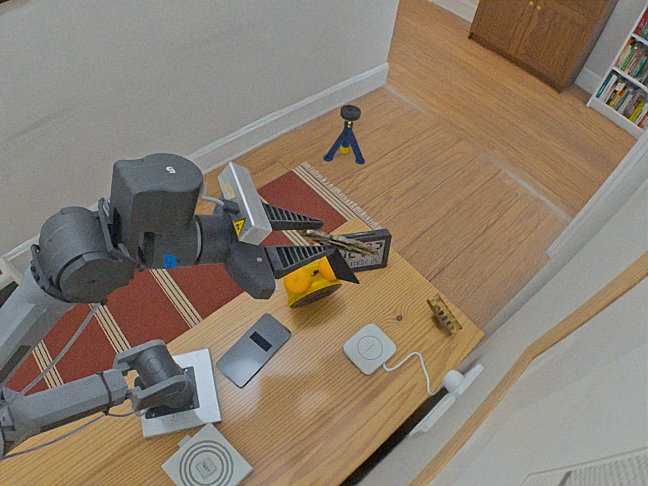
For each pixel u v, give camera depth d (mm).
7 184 1451
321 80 2356
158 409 689
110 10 1297
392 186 2239
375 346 798
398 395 755
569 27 2606
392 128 2527
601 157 2565
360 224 982
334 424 718
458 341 825
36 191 1569
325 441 700
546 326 430
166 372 587
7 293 1558
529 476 119
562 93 2987
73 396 497
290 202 2117
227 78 1883
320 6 1945
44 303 328
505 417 210
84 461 644
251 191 409
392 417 731
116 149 1724
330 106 2565
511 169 2400
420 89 2805
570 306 393
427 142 2476
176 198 341
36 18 1140
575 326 229
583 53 2694
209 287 1809
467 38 3346
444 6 3669
